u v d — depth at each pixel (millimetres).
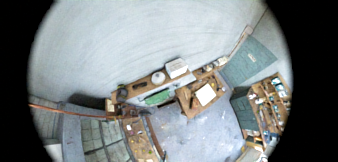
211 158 619
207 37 360
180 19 218
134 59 361
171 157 1010
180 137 1350
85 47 142
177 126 1549
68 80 161
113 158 346
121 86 466
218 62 733
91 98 466
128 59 342
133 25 192
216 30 295
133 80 537
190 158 860
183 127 1496
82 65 190
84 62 189
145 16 174
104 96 552
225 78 1774
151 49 347
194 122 1495
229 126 999
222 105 1466
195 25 258
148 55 378
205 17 202
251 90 626
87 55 177
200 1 114
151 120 1767
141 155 697
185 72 500
